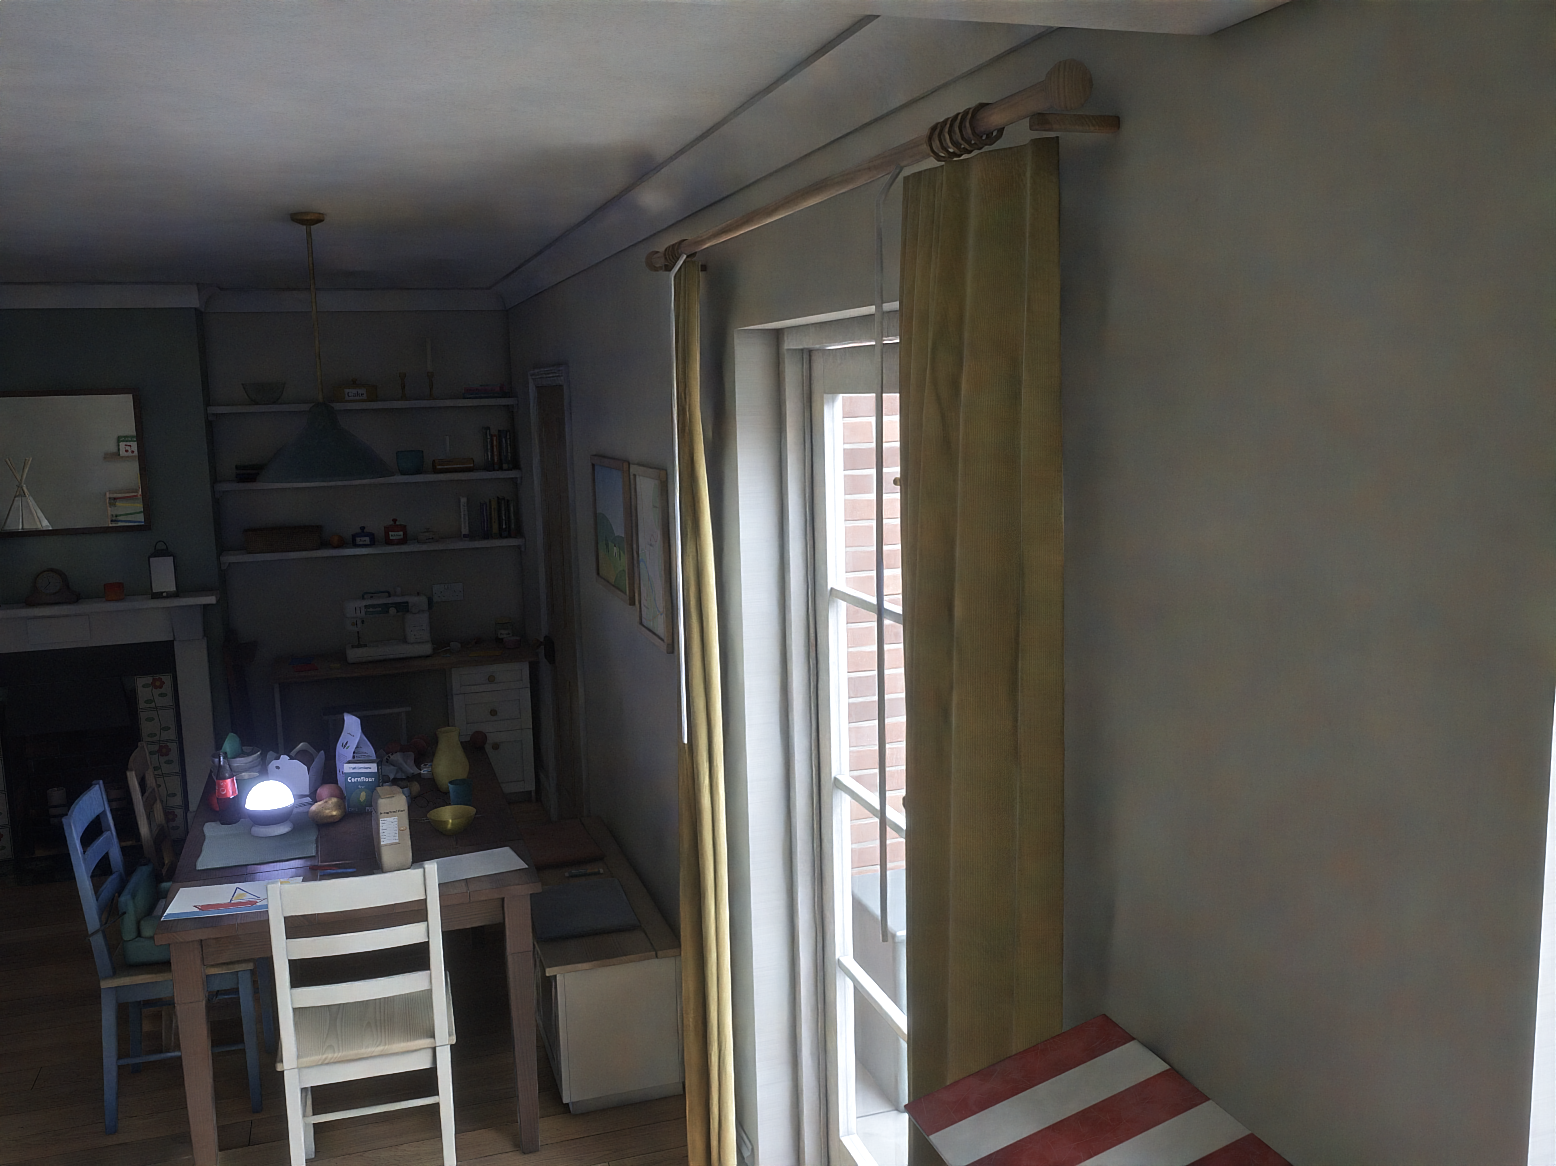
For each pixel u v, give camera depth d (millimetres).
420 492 6573
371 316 6398
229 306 6188
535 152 2843
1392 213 1089
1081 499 1579
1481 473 1022
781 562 3002
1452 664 1062
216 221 3806
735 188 2779
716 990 2974
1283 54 1198
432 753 4630
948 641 1658
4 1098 3865
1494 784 1031
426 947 4841
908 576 1719
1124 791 1534
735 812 3163
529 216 3878
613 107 2410
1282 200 1213
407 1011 3354
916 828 1705
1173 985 1467
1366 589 1146
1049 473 1503
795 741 3020
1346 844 1191
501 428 6654
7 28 1802
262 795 3775
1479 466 1023
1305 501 1211
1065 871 1678
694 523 2833
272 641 6448
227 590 6356
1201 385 1345
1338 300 1154
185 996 3183
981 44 1708
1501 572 1010
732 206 2845
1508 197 981
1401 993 1140
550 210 3762
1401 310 1087
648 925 3854
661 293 3508
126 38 1867
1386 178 1092
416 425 6527
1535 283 964
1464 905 1067
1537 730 989
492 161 2939
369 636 6586
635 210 3561
